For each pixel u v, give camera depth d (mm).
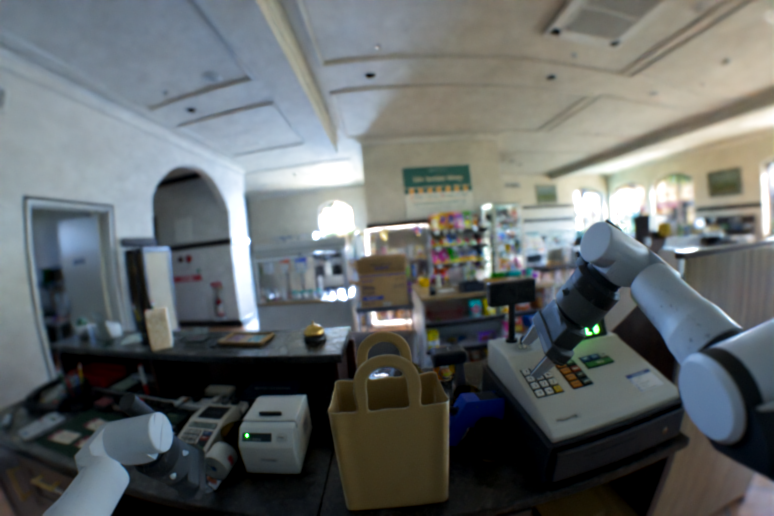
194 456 434
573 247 4517
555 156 6094
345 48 2177
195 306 4984
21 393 1149
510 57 2335
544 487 423
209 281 4944
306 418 679
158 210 4872
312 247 2574
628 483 524
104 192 2142
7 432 474
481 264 4354
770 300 510
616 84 2566
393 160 4732
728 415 111
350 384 543
